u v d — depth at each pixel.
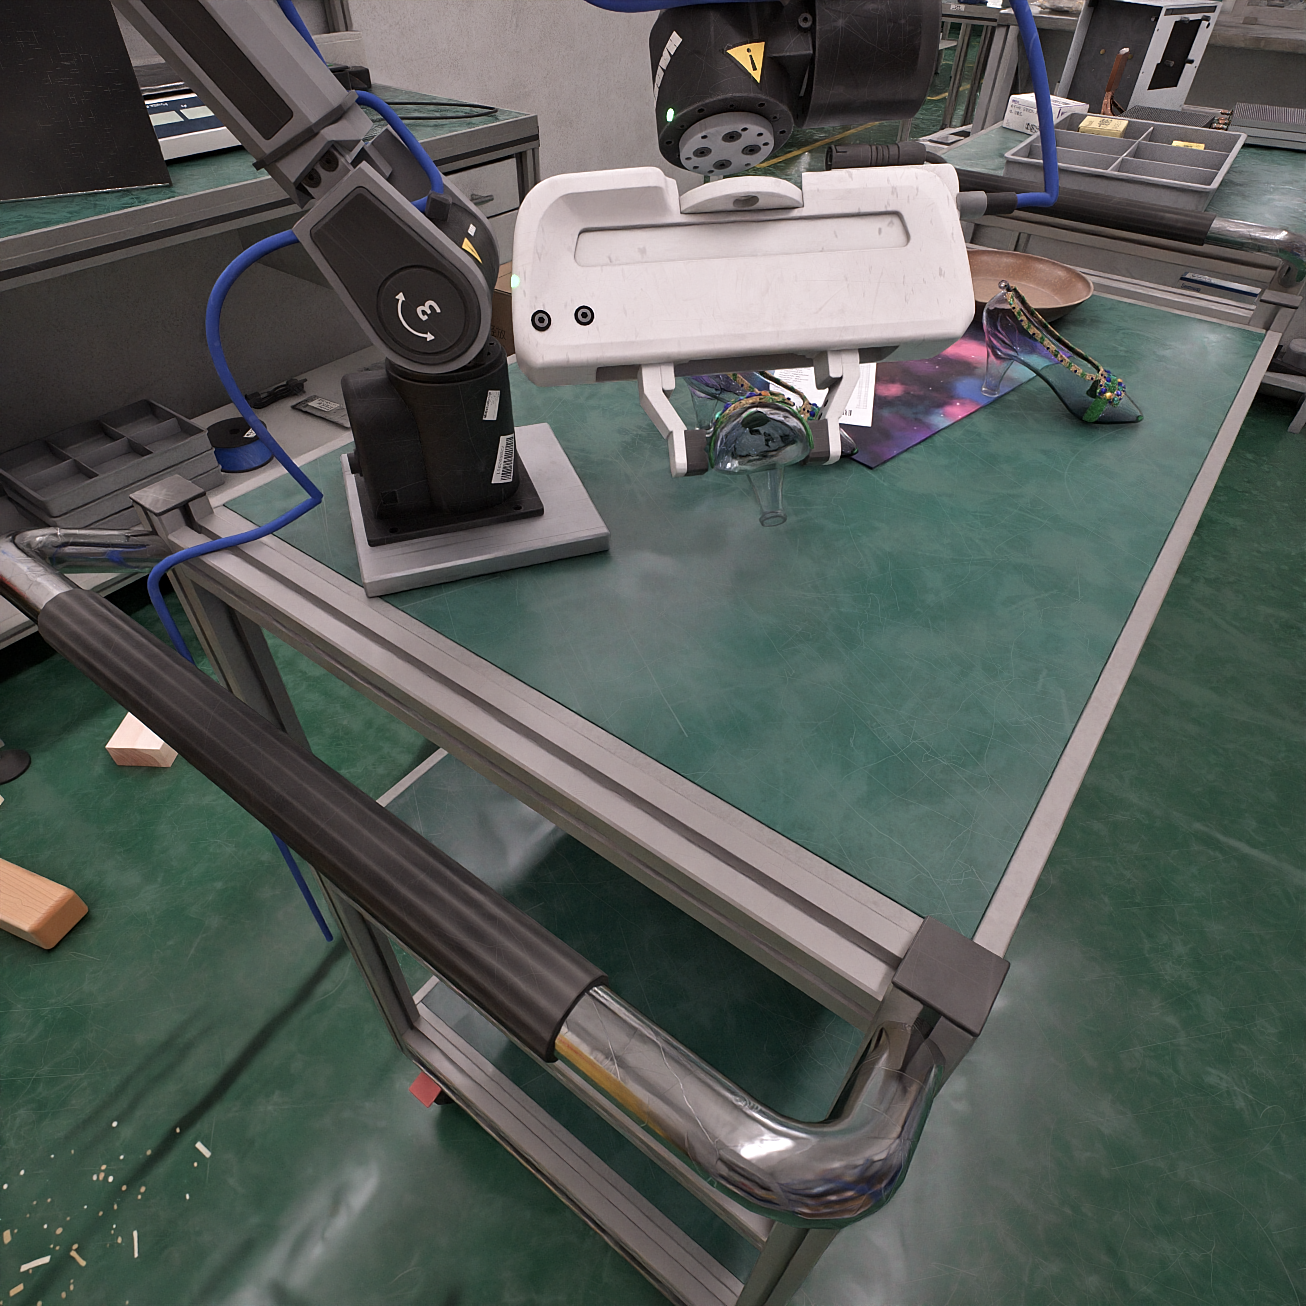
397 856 0.271
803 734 0.378
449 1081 0.916
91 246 1.231
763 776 0.360
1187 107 1.424
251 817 1.409
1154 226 0.842
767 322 0.349
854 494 0.527
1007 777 0.362
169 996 1.184
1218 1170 1.047
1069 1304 0.946
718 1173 0.214
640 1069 0.227
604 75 2.731
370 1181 1.022
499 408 0.445
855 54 0.338
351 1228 0.987
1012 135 1.279
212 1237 0.978
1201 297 0.767
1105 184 0.973
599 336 0.342
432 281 0.373
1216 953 1.260
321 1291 0.943
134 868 1.334
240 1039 1.143
